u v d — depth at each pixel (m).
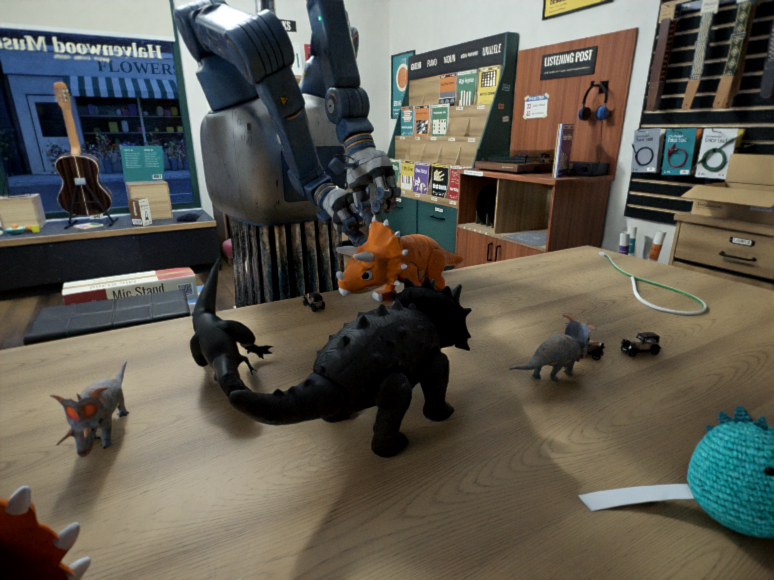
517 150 3.498
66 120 3.389
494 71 3.418
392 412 0.481
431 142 4.038
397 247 0.840
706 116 2.346
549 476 0.467
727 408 0.579
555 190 2.647
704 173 2.329
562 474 0.469
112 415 0.569
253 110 1.045
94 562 0.375
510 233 3.181
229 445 0.514
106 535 0.400
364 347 0.476
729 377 0.651
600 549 0.386
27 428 0.545
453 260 0.974
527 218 3.275
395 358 0.485
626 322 0.837
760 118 2.151
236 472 0.474
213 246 3.911
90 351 0.734
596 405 0.586
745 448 0.381
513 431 0.536
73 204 3.580
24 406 0.588
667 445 0.512
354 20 4.611
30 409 0.582
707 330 0.803
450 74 3.869
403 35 4.596
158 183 3.864
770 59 1.988
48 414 0.571
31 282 3.353
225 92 1.046
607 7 2.724
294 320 0.851
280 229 1.174
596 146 2.913
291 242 1.223
